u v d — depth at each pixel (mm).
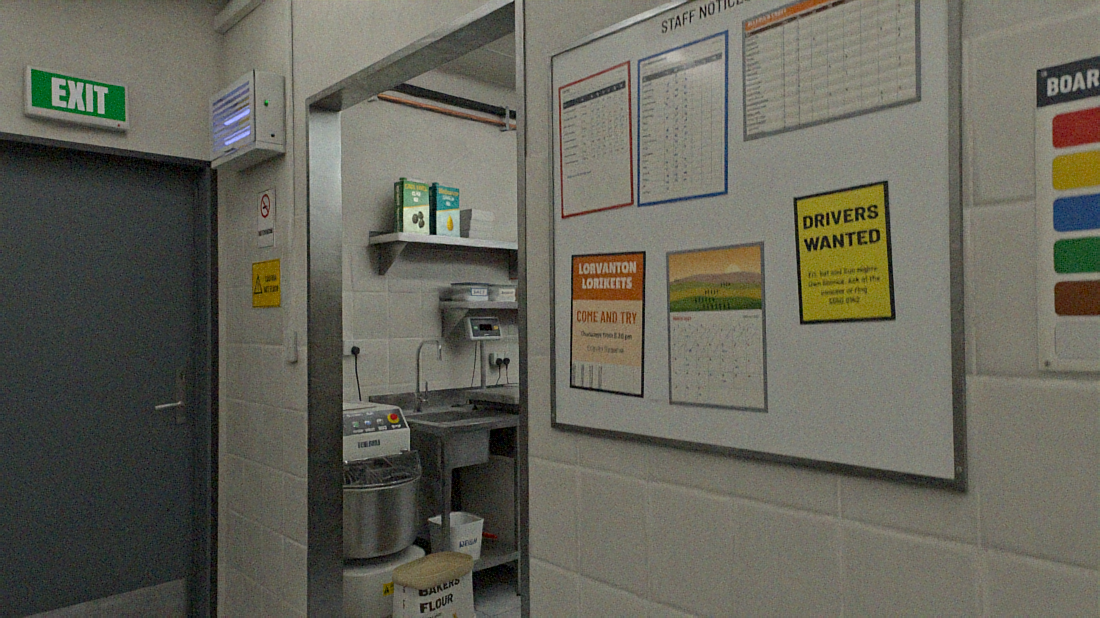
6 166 2983
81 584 3132
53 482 3069
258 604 3082
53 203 3084
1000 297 1065
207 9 3365
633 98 1562
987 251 1077
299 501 2800
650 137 1526
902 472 1150
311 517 2719
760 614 1349
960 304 1090
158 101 3219
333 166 2800
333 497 2778
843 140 1225
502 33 2073
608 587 1626
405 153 4058
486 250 4422
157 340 3334
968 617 1098
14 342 2989
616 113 1596
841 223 1226
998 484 1068
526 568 1823
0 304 2961
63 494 3092
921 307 1134
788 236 1297
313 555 2723
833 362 1236
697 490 1451
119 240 3241
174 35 3269
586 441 1676
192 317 3435
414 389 4067
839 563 1240
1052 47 1023
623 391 1580
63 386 3096
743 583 1374
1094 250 984
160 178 3355
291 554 2849
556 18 1758
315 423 2734
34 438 3028
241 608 3219
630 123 1566
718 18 1406
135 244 3282
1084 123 993
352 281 3823
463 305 4014
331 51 2618
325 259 2771
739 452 1364
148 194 3321
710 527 1428
